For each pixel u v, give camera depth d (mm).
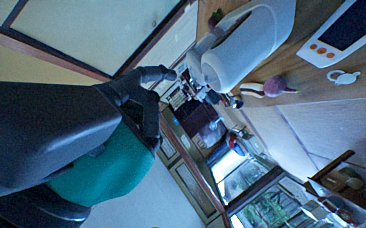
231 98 673
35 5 597
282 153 1834
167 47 1670
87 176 59
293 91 315
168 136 2368
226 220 2190
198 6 1467
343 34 188
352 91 235
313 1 209
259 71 425
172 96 3330
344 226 1024
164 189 1912
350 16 174
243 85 518
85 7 740
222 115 3872
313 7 213
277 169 2224
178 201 2067
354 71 216
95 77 1148
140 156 78
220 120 4520
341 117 801
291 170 1909
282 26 243
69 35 789
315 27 226
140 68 114
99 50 1019
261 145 2413
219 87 302
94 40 927
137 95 103
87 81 1174
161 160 2420
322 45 215
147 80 124
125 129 76
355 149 845
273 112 1418
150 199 1508
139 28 1140
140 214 1251
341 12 179
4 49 633
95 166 61
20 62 717
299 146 1372
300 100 349
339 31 190
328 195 828
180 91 3300
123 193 78
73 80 1058
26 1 551
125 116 85
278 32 247
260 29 234
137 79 107
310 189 1212
